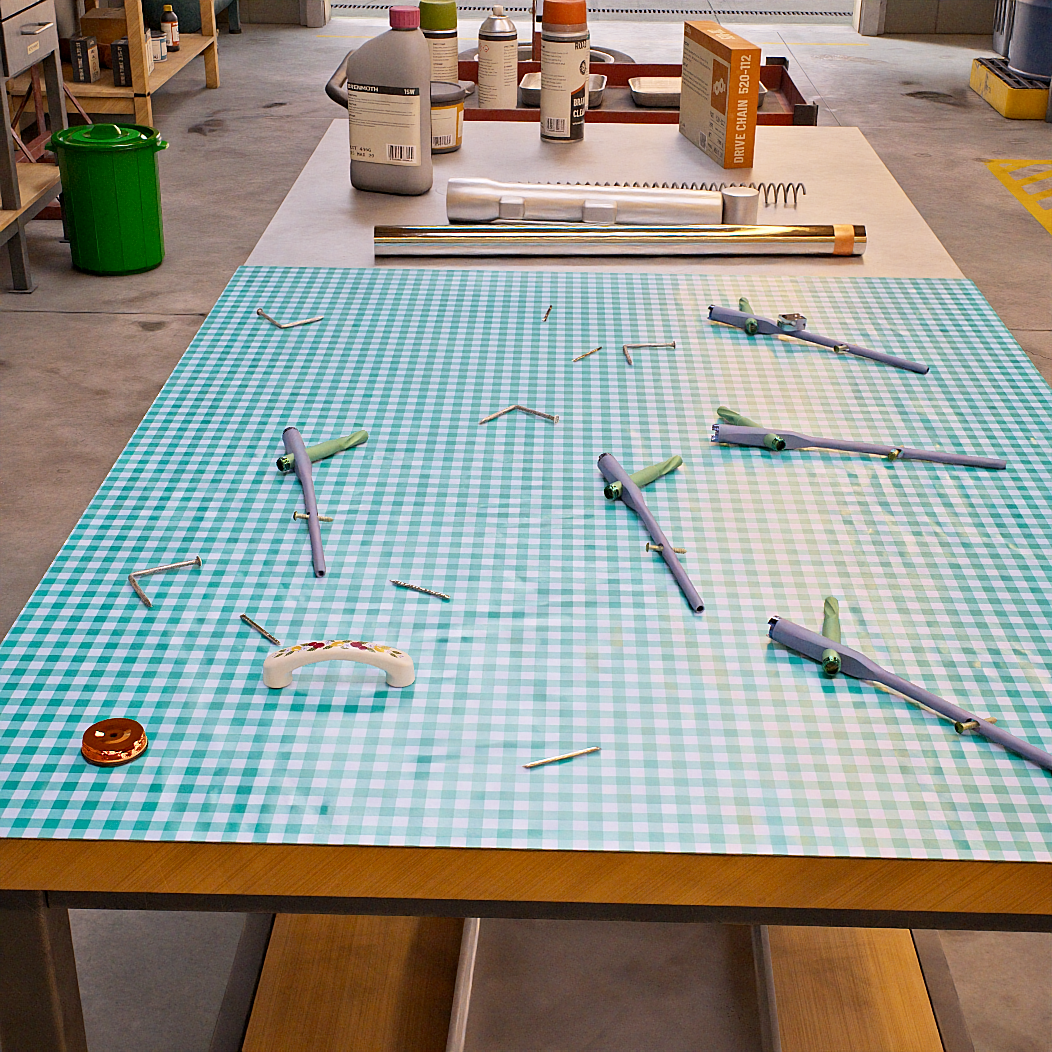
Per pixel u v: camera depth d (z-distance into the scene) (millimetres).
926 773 928
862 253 1851
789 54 7905
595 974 1647
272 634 1062
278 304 1673
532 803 897
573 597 1112
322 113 6566
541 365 1520
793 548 1183
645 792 908
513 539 1191
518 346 1567
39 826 874
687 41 2354
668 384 1480
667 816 888
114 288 4484
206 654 1038
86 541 1180
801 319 1576
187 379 1476
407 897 883
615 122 2641
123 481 1275
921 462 1327
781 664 1035
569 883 876
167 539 1184
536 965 1658
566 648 1050
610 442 1357
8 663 1025
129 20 5699
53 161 5638
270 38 8137
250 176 5627
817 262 1835
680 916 941
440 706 985
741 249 1838
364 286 1730
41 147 5429
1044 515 1239
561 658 1038
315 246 1868
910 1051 1561
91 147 4394
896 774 927
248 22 8536
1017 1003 1991
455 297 1701
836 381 1491
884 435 1377
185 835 868
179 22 7497
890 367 1526
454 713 978
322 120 6449
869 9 8360
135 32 5716
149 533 1193
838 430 1386
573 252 1832
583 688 1006
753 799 903
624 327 1621
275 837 867
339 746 945
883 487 1281
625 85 3034
